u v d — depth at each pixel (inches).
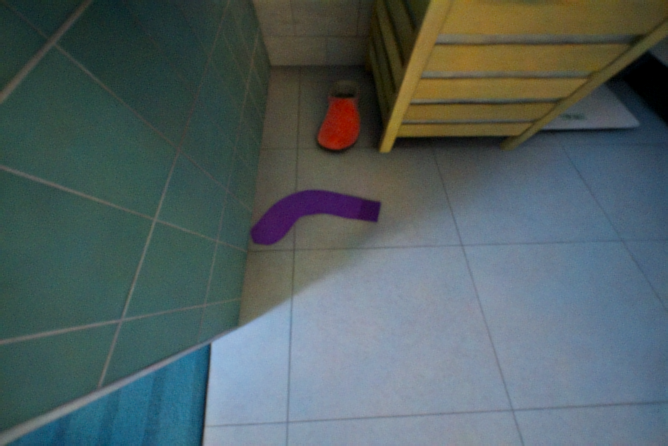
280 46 21.33
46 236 4.36
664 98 22.03
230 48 13.25
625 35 10.21
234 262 12.52
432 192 16.75
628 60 11.01
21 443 10.23
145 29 7.00
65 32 4.83
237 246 13.00
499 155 18.45
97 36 5.51
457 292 13.63
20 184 4.02
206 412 10.94
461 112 14.28
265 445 10.46
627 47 10.49
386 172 17.48
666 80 23.31
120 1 6.18
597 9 8.94
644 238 15.42
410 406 11.19
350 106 17.11
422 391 11.46
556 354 12.29
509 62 11.04
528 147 18.89
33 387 4.08
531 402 11.35
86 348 4.96
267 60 21.63
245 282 13.66
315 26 19.76
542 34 10.05
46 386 4.26
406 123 15.35
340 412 11.04
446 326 12.80
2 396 3.70
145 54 6.96
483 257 14.62
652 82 23.12
